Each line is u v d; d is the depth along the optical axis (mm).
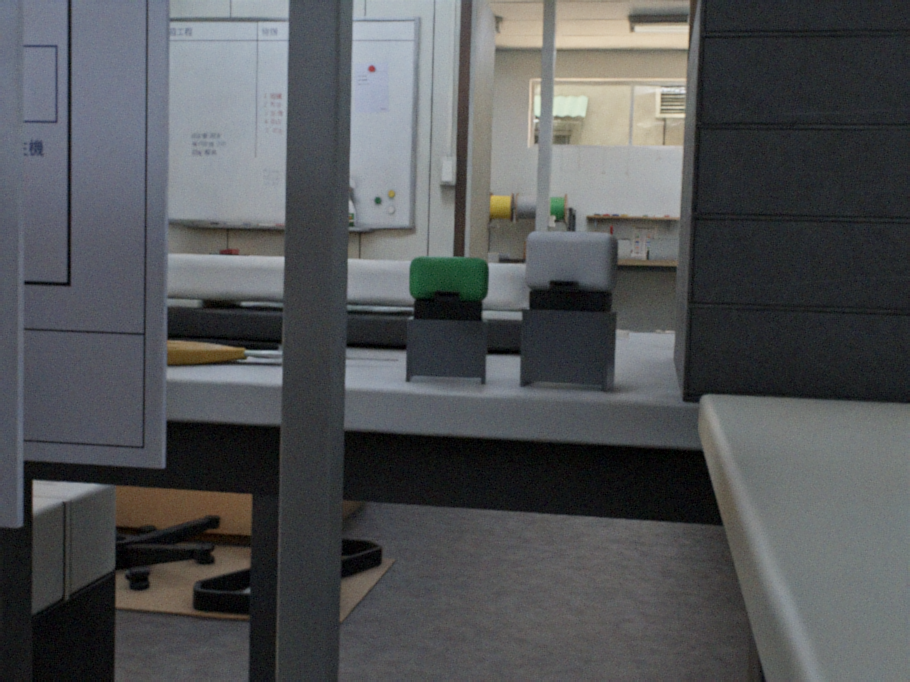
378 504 3795
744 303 663
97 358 437
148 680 2184
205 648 2368
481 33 5285
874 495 358
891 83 641
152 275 431
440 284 733
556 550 3257
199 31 5005
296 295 527
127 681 2177
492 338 973
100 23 428
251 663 1399
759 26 651
